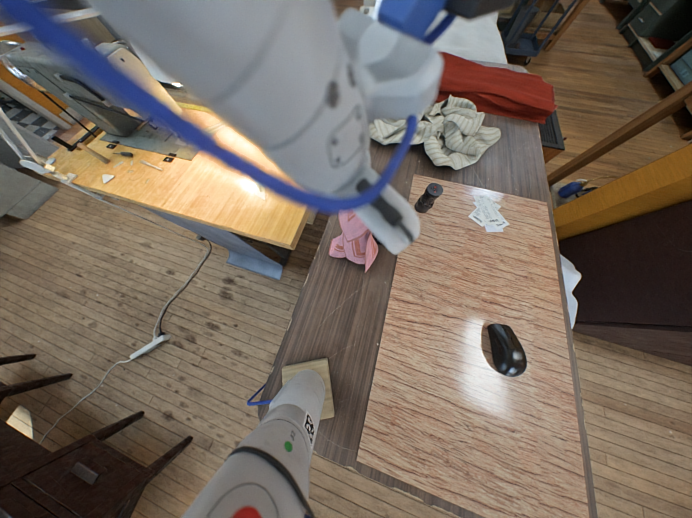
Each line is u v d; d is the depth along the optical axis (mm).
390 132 606
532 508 297
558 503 298
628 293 699
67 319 1164
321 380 357
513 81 686
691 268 575
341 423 352
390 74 87
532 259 460
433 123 600
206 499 112
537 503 299
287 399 252
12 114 2108
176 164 606
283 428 193
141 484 672
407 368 380
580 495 300
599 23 2464
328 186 115
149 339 1101
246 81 51
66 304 1203
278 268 1223
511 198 533
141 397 989
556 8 2154
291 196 50
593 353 988
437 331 405
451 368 377
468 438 334
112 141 660
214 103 58
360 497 813
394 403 359
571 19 1951
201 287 1214
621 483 793
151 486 850
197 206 535
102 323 1147
